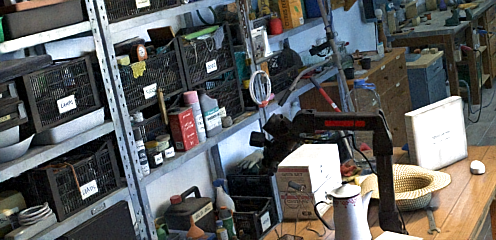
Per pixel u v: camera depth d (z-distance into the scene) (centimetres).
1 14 215.9
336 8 510.4
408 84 519.3
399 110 498.5
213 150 361.8
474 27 671.4
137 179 255.6
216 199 355.6
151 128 276.5
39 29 218.9
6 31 209.6
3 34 207.2
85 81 245.5
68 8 230.1
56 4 225.3
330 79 438.5
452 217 225.1
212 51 316.7
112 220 244.6
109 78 244.5
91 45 291.2
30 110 217.2
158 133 280.3
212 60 316.0
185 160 282.2
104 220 241.0
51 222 222.0
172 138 299.9
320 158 249.6
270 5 380.7
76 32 231.4
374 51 524.0
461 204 234.1
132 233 253.5
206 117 298.8
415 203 234.9
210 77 313.8
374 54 510.3
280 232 241.3
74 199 230.8
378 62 473.9
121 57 268.3
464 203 234.4
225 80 325.3
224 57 324.8
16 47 208.7
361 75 438.9
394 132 478.1
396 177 250.2
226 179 377.6
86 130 236.6
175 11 280.0
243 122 322.3
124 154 249.9
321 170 250.0
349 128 198.6
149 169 264.1
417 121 262.3
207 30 319.9
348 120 198.0
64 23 228.6
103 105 259.4
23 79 214.7
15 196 223.4
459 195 242.4
